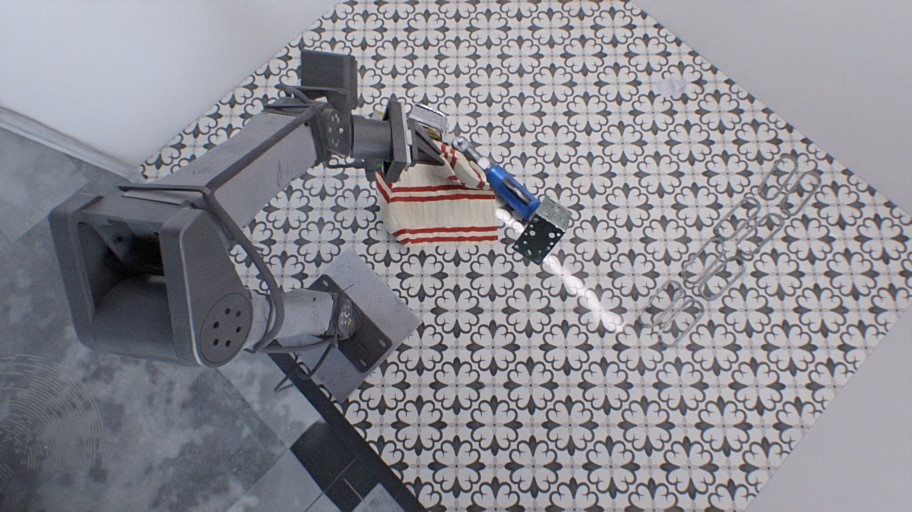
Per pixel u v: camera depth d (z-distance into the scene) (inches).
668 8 28.25
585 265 26.24
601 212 26.92
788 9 23.01
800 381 24.71
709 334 25.30
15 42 18.74
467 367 25.08
